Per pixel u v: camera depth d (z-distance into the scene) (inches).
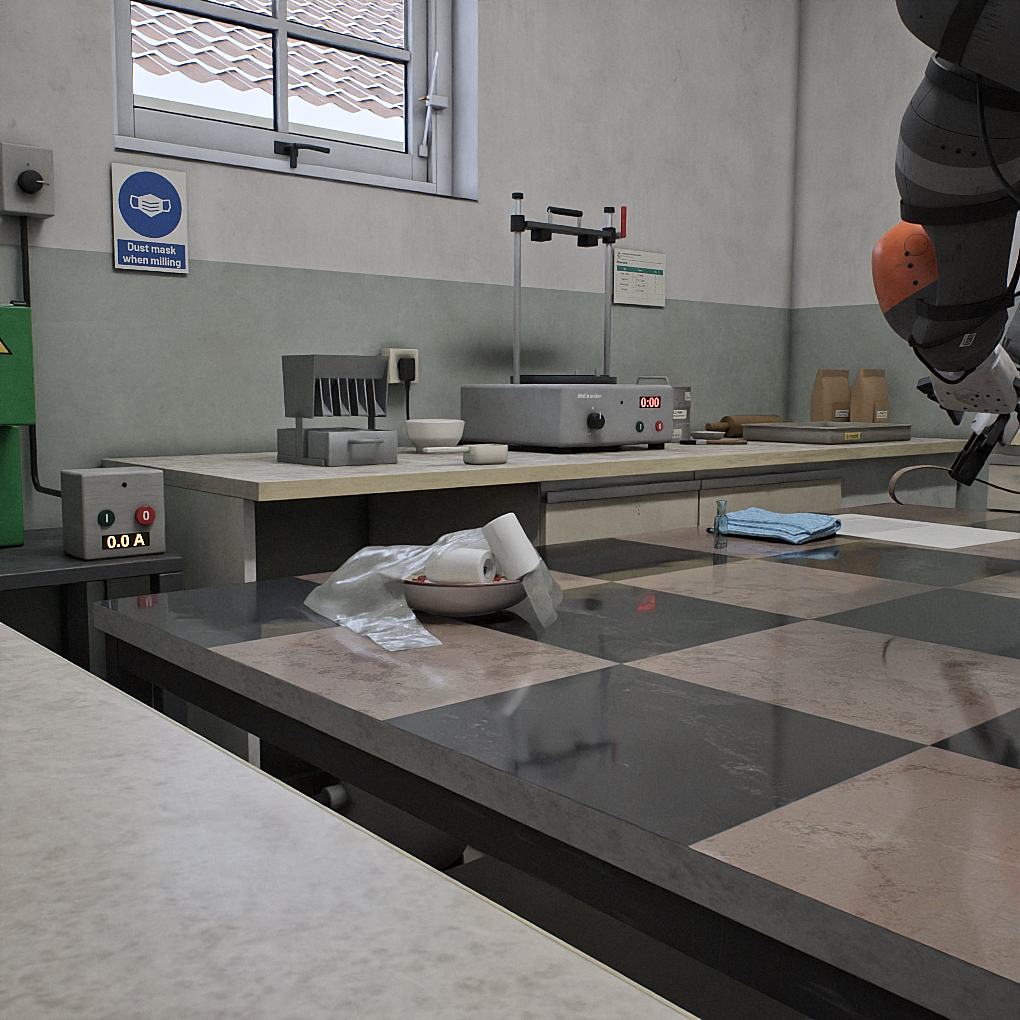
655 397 98.43
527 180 109.92
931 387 59.33
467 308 106.40
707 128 126.82
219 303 89.76
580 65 113.21
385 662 42.60
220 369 90.32
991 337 49.91
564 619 50.61
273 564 95.06
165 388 87.42
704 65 125.55
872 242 130.79
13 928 7.61
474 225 106.08
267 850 8.90
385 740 35.11
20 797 10.02
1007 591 58.13
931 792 29.20
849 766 31.17
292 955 7.27
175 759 11.05
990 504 98.74
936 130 43.54
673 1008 6.75
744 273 133.49
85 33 81.11
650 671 41.45
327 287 96.16
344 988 6.87
